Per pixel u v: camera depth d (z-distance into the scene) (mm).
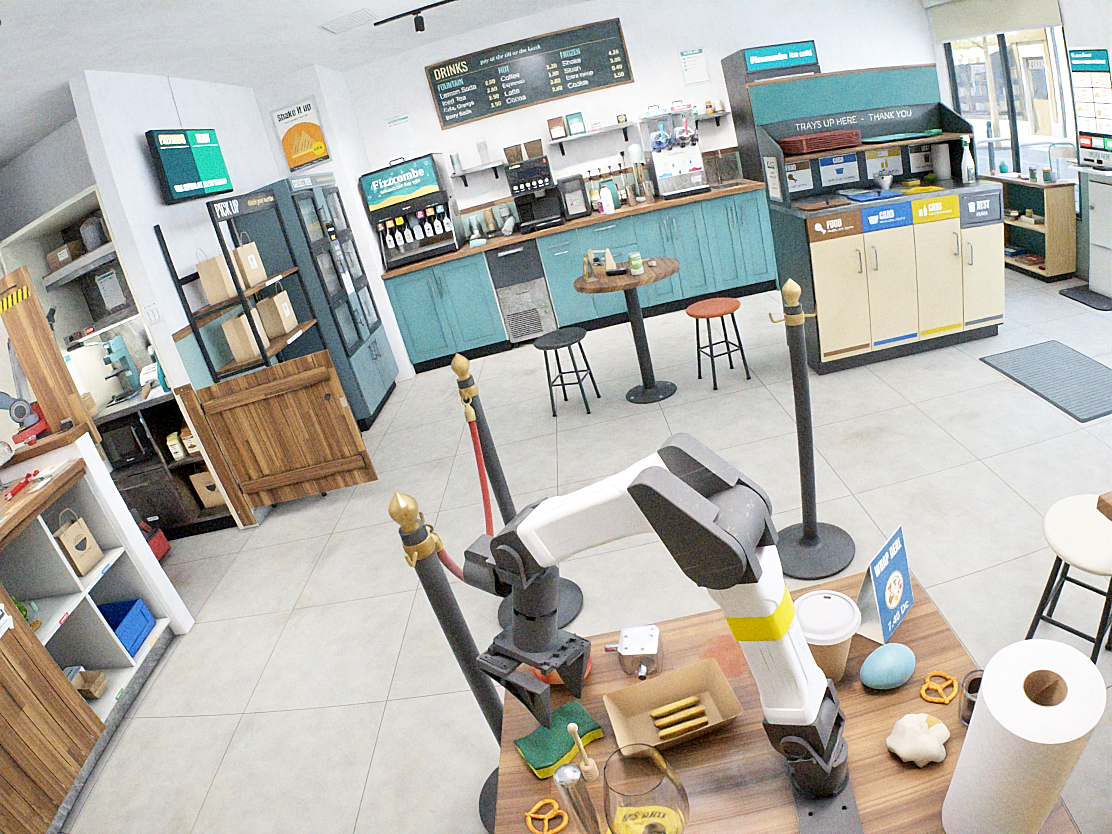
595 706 859
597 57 4731
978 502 2048
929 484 2232
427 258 5009
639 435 3243
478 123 4977
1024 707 427
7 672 1547
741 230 4735
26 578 2006
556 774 507
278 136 4311
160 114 2946
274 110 4221
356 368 4173
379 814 1542
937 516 2057
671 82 4830
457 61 4730
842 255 2993
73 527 2136
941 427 2556
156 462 3267
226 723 1976
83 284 3313
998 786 440
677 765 735
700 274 4899
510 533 674
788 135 3228
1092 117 2845
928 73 3020
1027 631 1487
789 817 624
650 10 4562
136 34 2203
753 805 653
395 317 5023
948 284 3043
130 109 2667
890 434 2625
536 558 671
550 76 4800
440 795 1571
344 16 3228
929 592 1760
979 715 463
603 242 4783
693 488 576
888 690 737
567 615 2114
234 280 2973
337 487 3268
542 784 757
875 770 641
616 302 4991
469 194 5241
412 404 4589
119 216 2614
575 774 503
